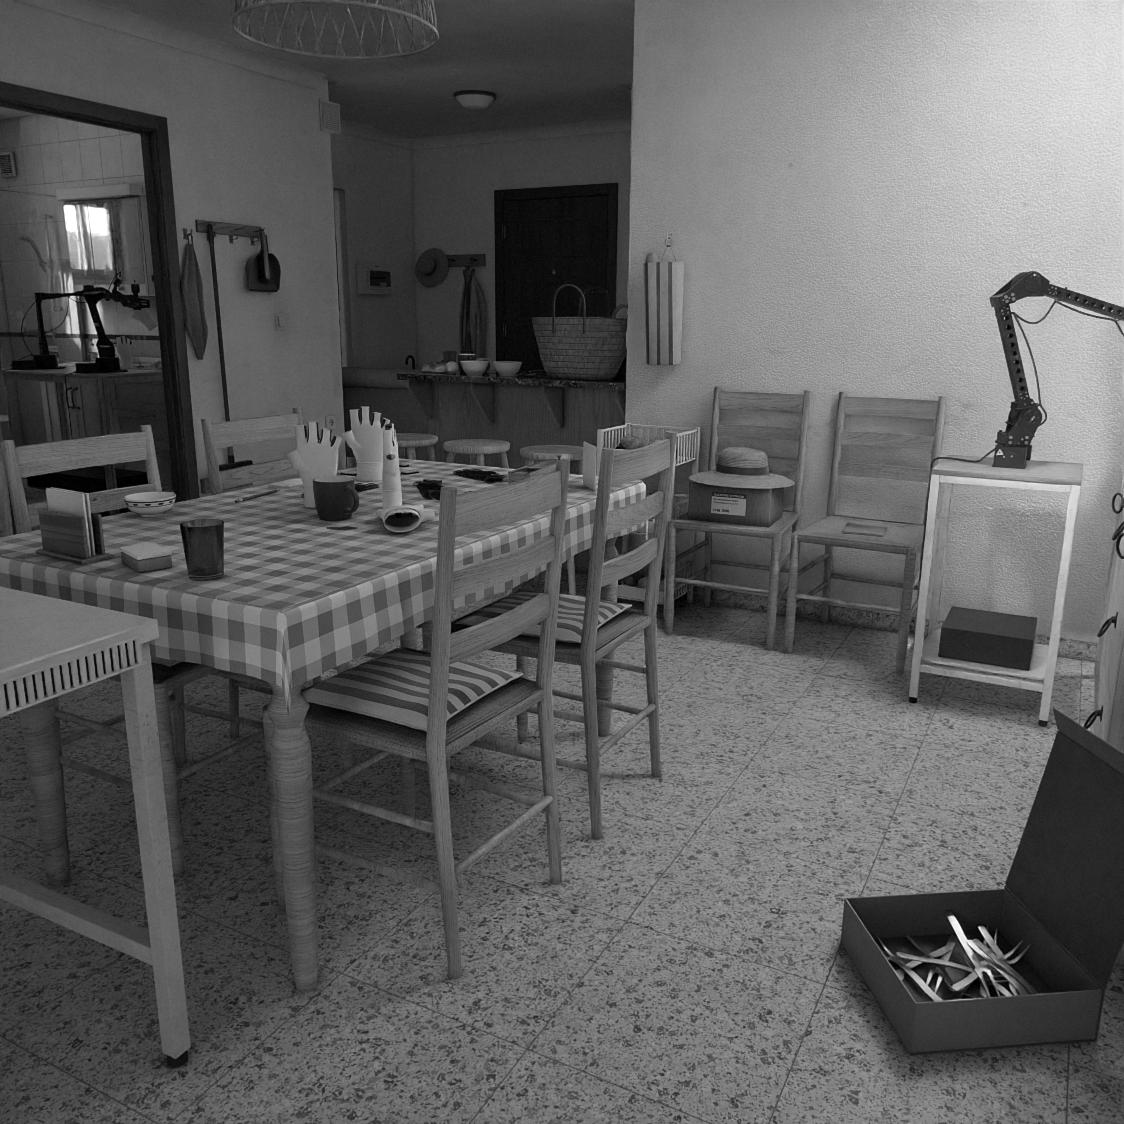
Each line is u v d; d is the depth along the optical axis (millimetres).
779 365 3786
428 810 2398
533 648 2238
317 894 2048
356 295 7097
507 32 4596
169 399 4917
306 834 1675
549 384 4259
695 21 3658
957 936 1852
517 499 1719
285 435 2862
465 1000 1735
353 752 2600
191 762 2645
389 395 6178
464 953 1862
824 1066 1588
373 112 6439
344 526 2077
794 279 3689
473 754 2706
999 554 3554
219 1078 1554
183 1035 1573
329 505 2113
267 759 1903
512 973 1807
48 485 5888
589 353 4157
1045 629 3535
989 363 3434
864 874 2137
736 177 3710
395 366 7598
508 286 7304
